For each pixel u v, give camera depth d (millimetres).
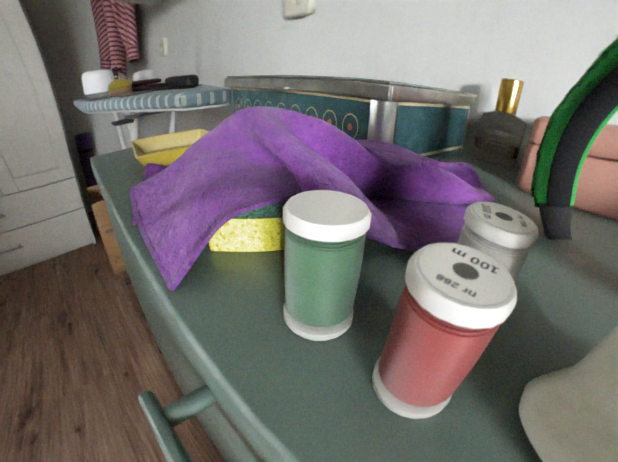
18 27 927
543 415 57
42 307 1053
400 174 175
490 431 61
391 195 180
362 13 419
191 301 106
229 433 181
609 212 183
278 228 132
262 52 636
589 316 96
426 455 58
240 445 165
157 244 128
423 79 394
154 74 791
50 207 1264
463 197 176
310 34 516
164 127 1334
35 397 718
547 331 90
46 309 1046
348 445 62
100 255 1444
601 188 182
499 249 74
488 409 67
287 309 94
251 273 123
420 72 393
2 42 919
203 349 88
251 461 164
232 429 154
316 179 121
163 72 1151
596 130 137
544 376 66
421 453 58
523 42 277
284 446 62
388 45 412
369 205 135
